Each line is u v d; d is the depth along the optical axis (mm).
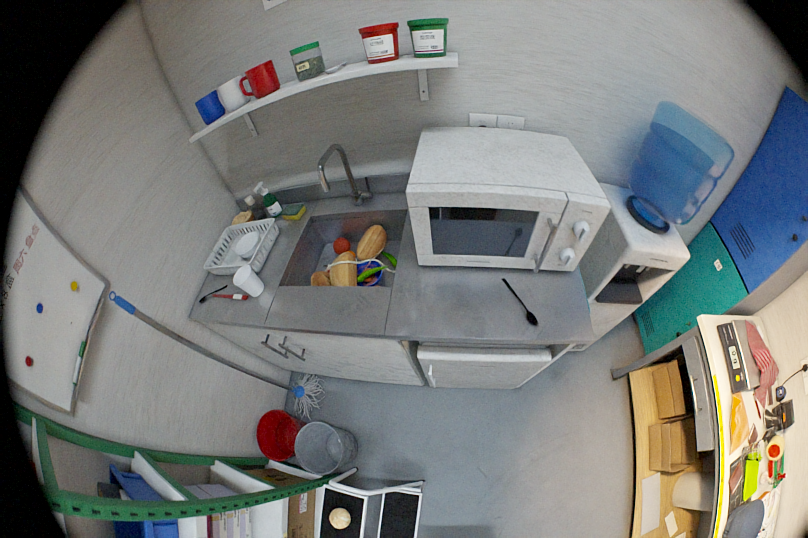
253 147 684
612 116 524
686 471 798
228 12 202
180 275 649
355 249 996
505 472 1128
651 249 578
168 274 589
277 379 1303
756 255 450
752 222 444
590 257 842
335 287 703
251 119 579
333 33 380
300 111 594
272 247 814
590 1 228
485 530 975
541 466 1122
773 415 313
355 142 722
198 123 519
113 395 313
